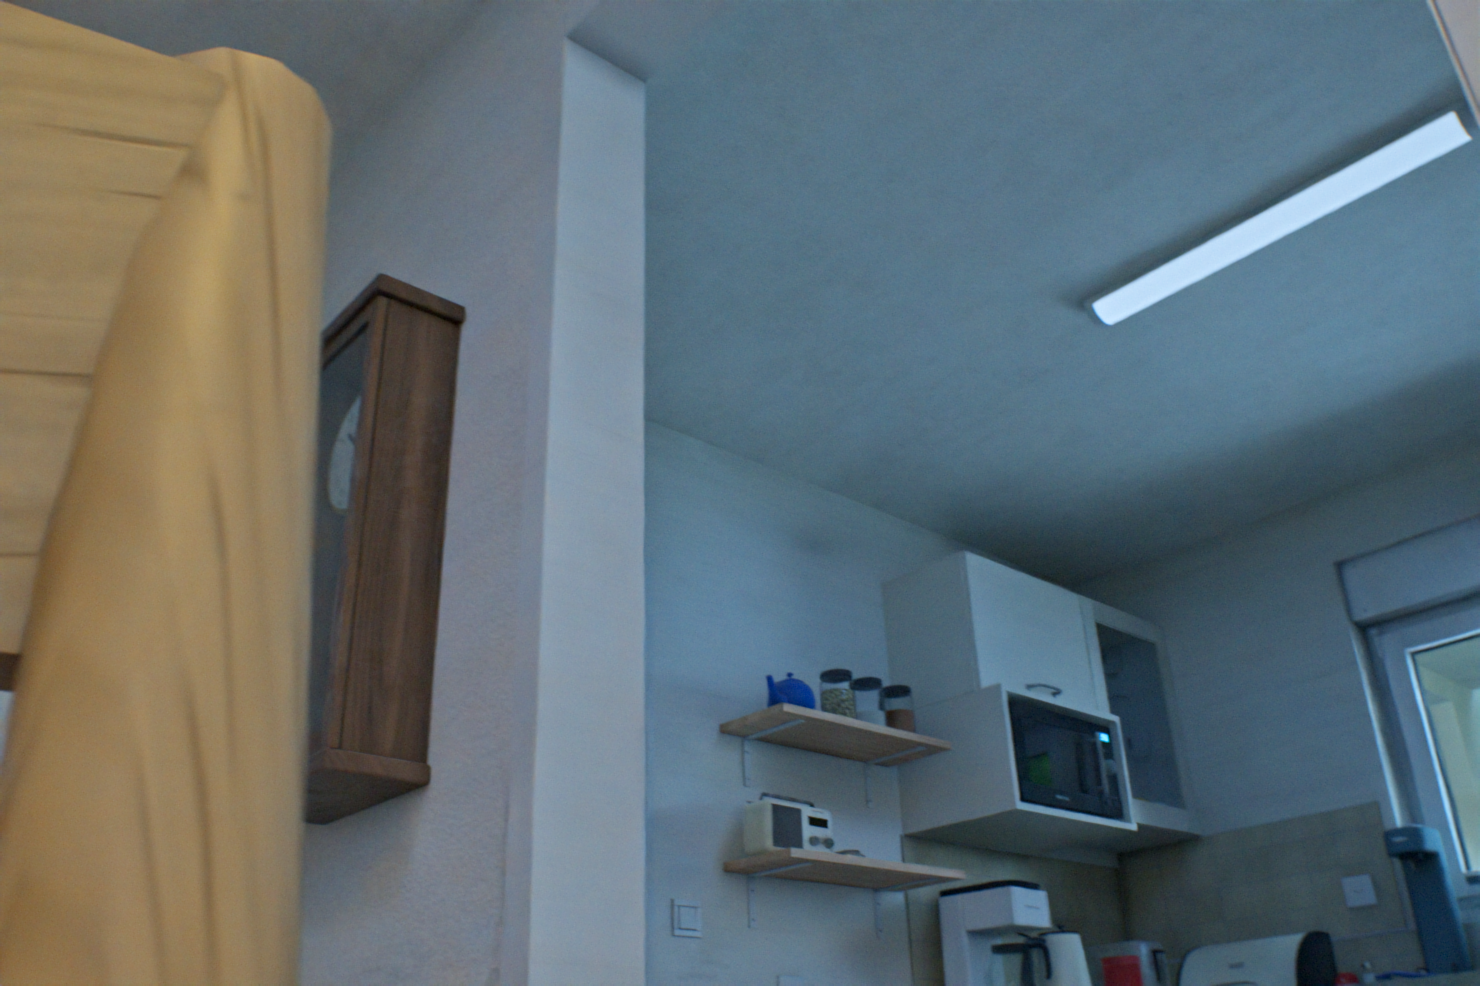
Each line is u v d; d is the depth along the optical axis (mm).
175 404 129
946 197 2621
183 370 132
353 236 2285
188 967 100
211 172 149
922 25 2195
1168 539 4267
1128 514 4073
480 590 1527
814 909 3192
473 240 1846
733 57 2252
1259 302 2998
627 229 1708
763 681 3364
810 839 3052
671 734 3083
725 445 3569
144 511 121
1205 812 3995
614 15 1737
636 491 1543
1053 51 2257
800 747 3342
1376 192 2633
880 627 3781
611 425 1555
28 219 137
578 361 1556
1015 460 3706
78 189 142
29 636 118
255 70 163
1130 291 2879
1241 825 3891
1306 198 2589
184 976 99
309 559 136
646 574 3210
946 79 2315
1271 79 2329
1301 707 3849
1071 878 3963
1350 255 2834
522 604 1415
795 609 3553
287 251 151
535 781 1296
